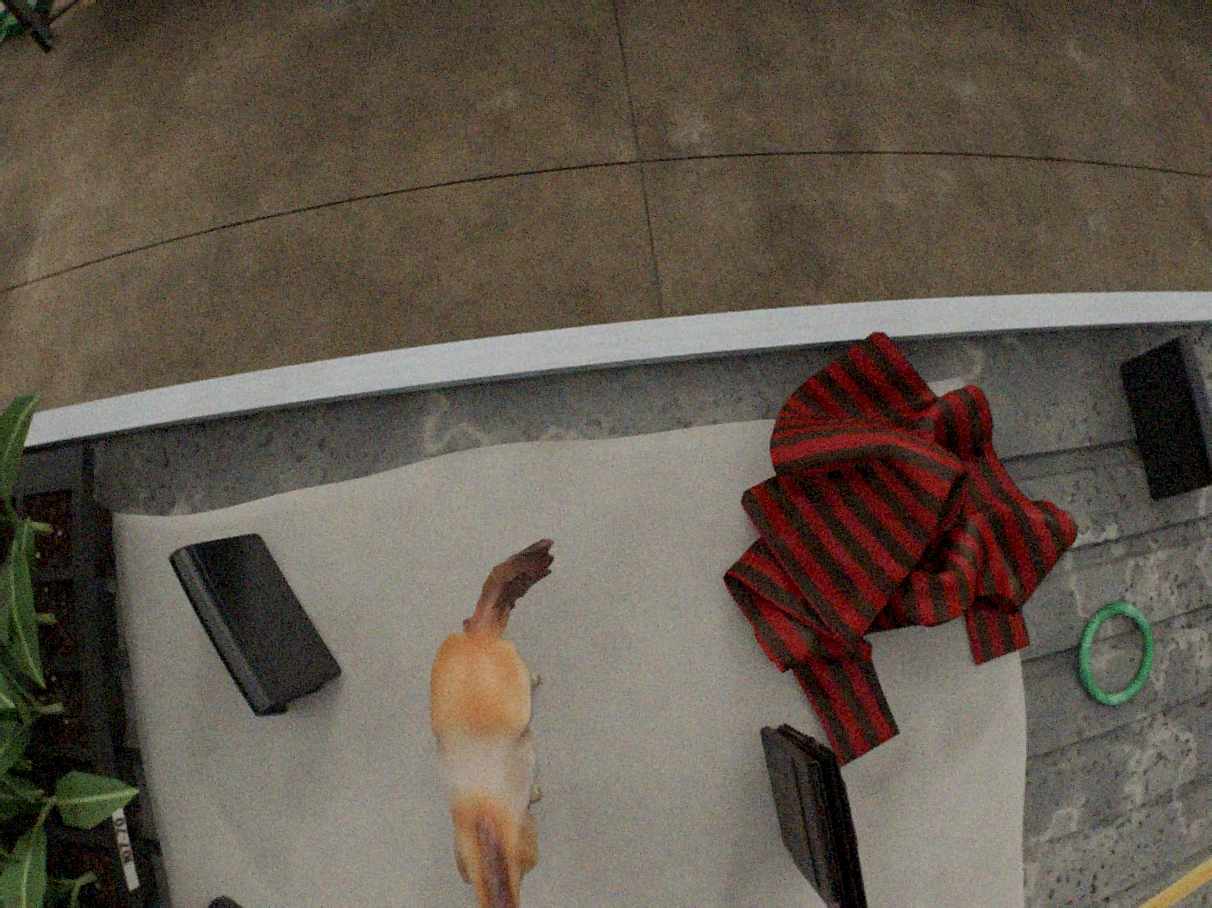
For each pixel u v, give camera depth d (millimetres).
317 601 471
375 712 459
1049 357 509
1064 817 445
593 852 444
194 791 443
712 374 503
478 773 338
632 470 490
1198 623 478
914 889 437
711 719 461
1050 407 502
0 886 289
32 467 425
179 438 491
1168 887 428
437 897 435
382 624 470
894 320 485
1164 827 440
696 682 465
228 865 434
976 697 463
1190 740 453
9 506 336
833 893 329
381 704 460
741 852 444
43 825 377
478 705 340
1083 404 503
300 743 453
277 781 448
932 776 453
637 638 470
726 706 463
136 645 462
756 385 502
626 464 491
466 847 328
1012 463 501
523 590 407
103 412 468
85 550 419
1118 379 507
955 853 442
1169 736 455
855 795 451
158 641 463
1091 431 499
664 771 454
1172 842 437
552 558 443
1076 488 491
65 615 410
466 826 333
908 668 467
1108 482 492
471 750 338
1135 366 489
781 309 485
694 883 440
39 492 422
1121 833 441
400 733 456
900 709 462
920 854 442
